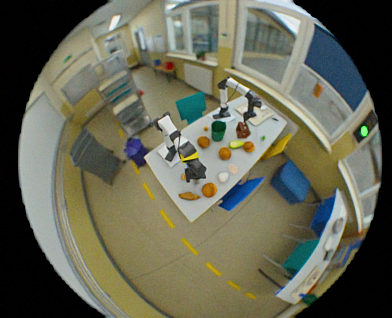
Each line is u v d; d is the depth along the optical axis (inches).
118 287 21.89
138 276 36.71
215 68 67.95
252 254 44.28
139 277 36.43
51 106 29.57
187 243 49.46
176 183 34.51
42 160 19.84
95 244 36.55
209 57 65.80
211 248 47.96
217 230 52.34
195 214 30.45
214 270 41.52
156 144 75.77
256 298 26.03
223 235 50.96
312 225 32.01
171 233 51.87
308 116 39.38
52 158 32.11
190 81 96.48
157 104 95.64
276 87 45.60
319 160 42.84
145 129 82.41
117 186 62.95
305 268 15.42
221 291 33.52
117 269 35.17
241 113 45.89
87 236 34.83
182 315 20.76
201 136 38.71
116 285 22.28
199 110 55.91
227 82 29.82
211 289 34.80
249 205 57.27
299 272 15.48
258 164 67.62
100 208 55.37
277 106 52.28
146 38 87.33
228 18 26.54
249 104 32.00
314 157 45.78
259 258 42.40
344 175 24.46
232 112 47.25
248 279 36.18
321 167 42.86
